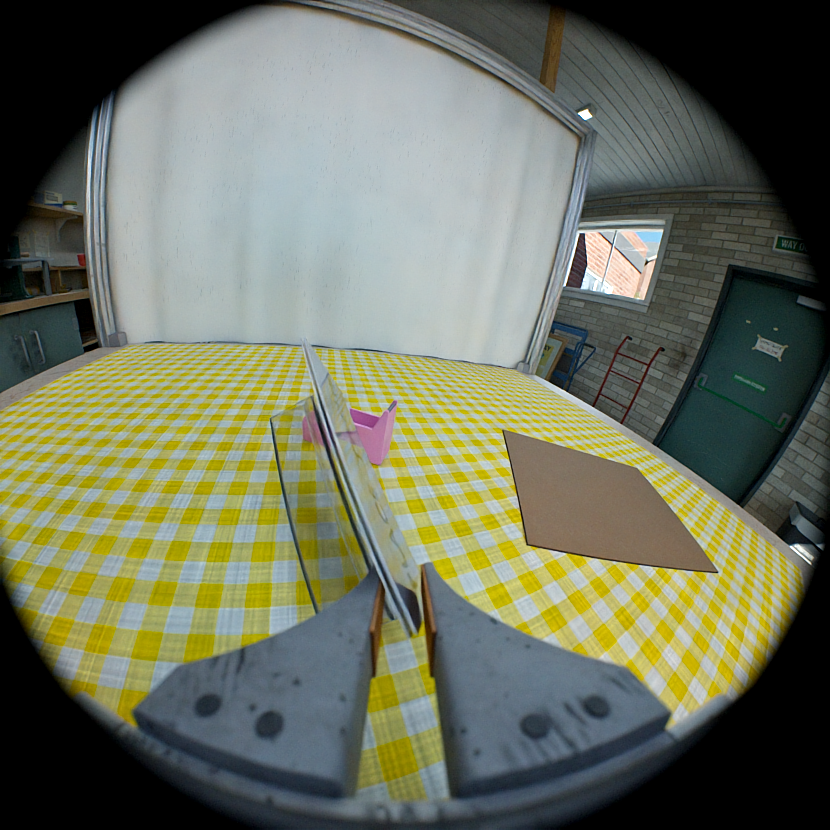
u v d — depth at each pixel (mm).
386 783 55
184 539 141
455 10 484
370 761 63
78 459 155
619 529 225
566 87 808
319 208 532
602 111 870
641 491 301
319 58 304
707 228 1064
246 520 173
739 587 140
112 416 228
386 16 247
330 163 478
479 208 624
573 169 611
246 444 256
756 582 139
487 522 223
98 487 142
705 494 325
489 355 921
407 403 440
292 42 259
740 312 1046
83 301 989
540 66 720
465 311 787
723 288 1076
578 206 642
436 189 572
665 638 113
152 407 270
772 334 845
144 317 496
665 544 204
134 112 222
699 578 160
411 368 651
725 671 74
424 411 423
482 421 431
